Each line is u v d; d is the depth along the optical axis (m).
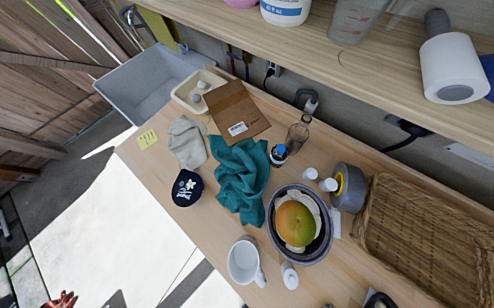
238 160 0.574
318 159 0.604
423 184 0.522
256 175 0.525
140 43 1.717
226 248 0.475
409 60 0.270
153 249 1.177
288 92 0.797
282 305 0.408
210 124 0.711
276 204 0.489
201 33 0.884
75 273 1.126
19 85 1.238
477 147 0.200
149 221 1.274
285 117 0.711
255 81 0.909
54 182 1.478
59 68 1.346
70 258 1.172
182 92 0.777
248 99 0.760
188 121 0.697
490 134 0.194
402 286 0.416
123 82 1.081
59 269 1.142
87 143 1.682
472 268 0.423
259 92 0.736
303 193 0.515
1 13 1.037
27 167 1.488
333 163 0.593
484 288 0.394
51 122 1.469
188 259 1.148
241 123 0.700
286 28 0.341
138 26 1.136
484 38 0.292
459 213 0.419
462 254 0.439
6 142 1.242
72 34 1.338
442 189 0.490
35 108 1.368
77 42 1.385
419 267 0.430
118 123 1.800
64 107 1.522
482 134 0.195
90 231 1.257
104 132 1.745
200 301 1.023
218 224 0.508
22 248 1.219
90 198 1.388
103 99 1.763
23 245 1.229
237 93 0.750
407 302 0.401
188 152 0.632
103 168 1.527
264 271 0.444
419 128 0.449
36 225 1.297
